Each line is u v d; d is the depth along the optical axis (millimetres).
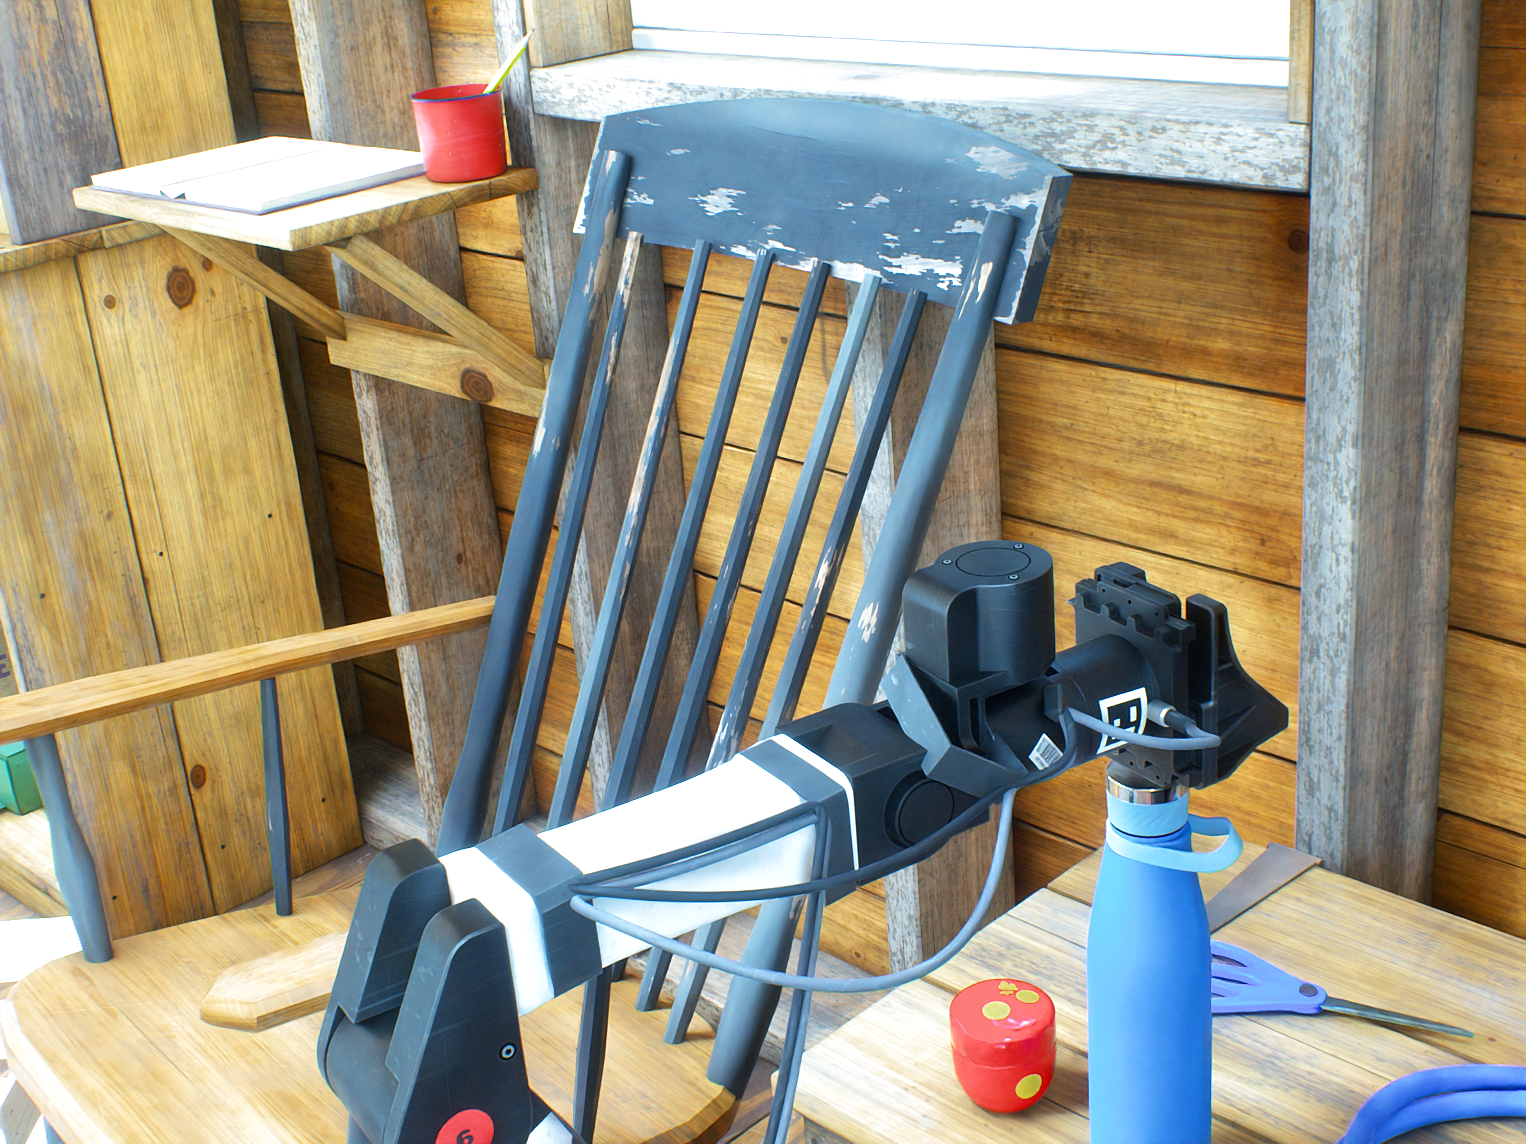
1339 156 1315
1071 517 1784
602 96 1825
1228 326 1599
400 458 2326
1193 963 1084
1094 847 1902
